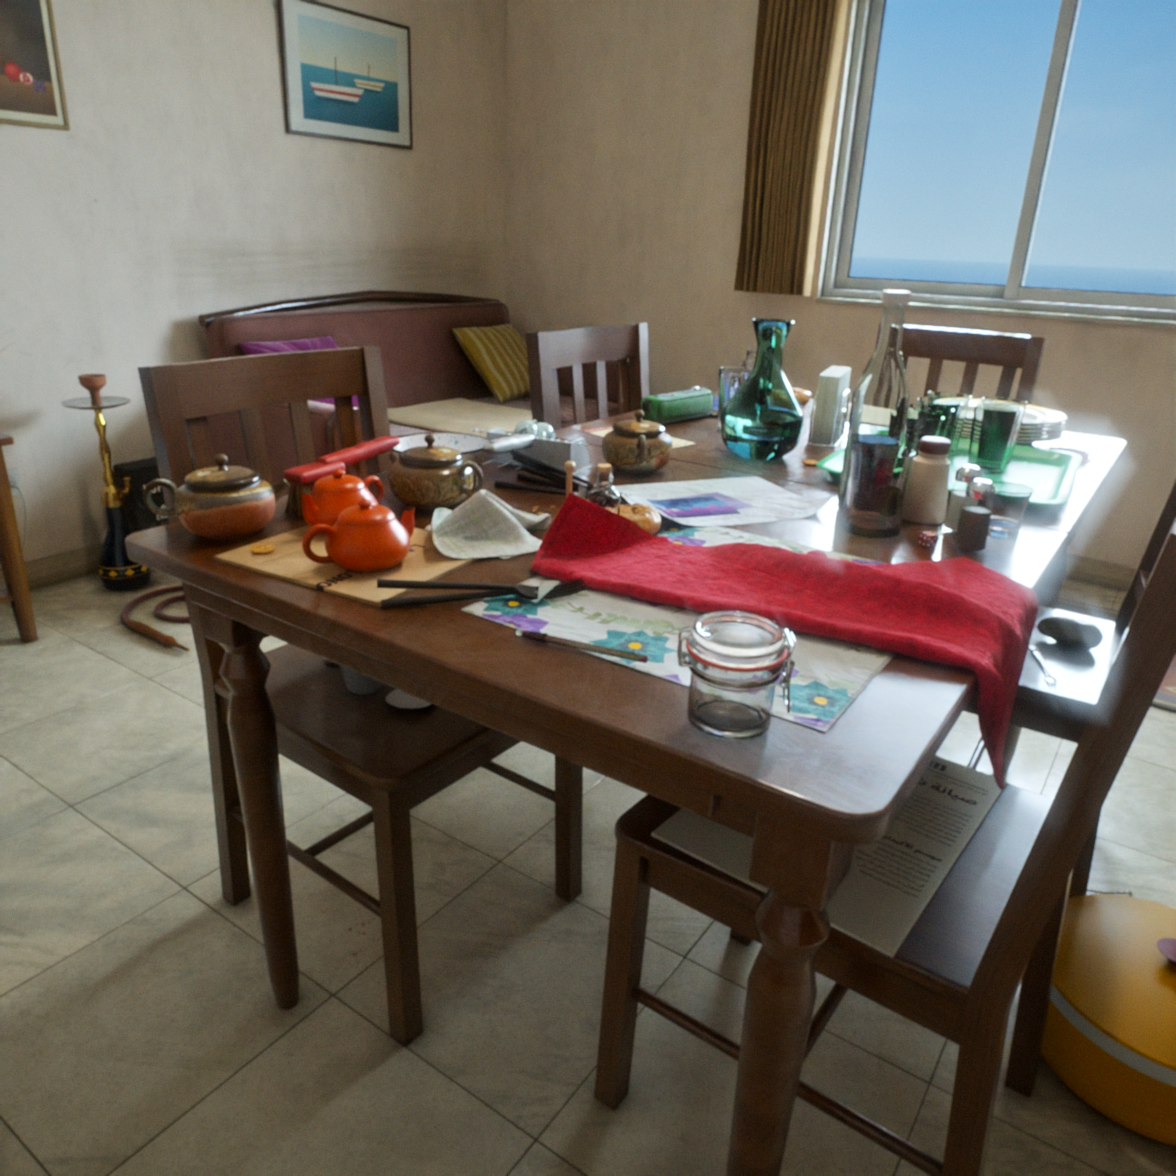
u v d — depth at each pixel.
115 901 1.536
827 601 0.878
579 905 1.567
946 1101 1.225
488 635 0.805
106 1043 1.267
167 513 1.019
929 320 3.270
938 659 0.772
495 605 0.869
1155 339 2.888
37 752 1.959
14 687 2.229
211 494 0.992
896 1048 1.305
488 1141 1.150
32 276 2.620
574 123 3.868
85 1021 1.301
